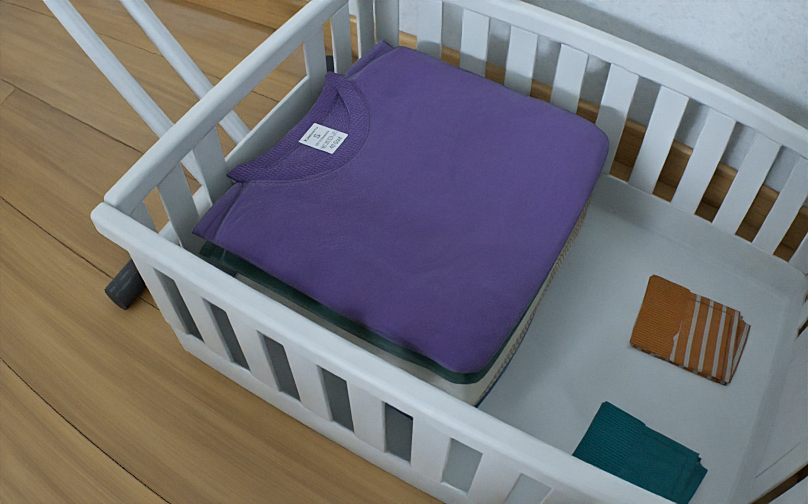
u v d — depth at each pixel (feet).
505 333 1.428
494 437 1.115
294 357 1.416
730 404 1.773
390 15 2.094
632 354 1.891
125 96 2.049
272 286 1.613
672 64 1.673
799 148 1.559
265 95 2.574
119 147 2.442
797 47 1.603
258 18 2.814
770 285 1.980
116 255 2.153
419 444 1.404
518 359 1.898
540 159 1.713
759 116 1.583
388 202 1.663
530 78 1.980
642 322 1.930
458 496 1.551
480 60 2.036
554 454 1.091
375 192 1.684
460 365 1.376
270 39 1.742
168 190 1.596
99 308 2.035
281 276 1.528
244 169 1.745
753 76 1.787
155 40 2.120
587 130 1.737
